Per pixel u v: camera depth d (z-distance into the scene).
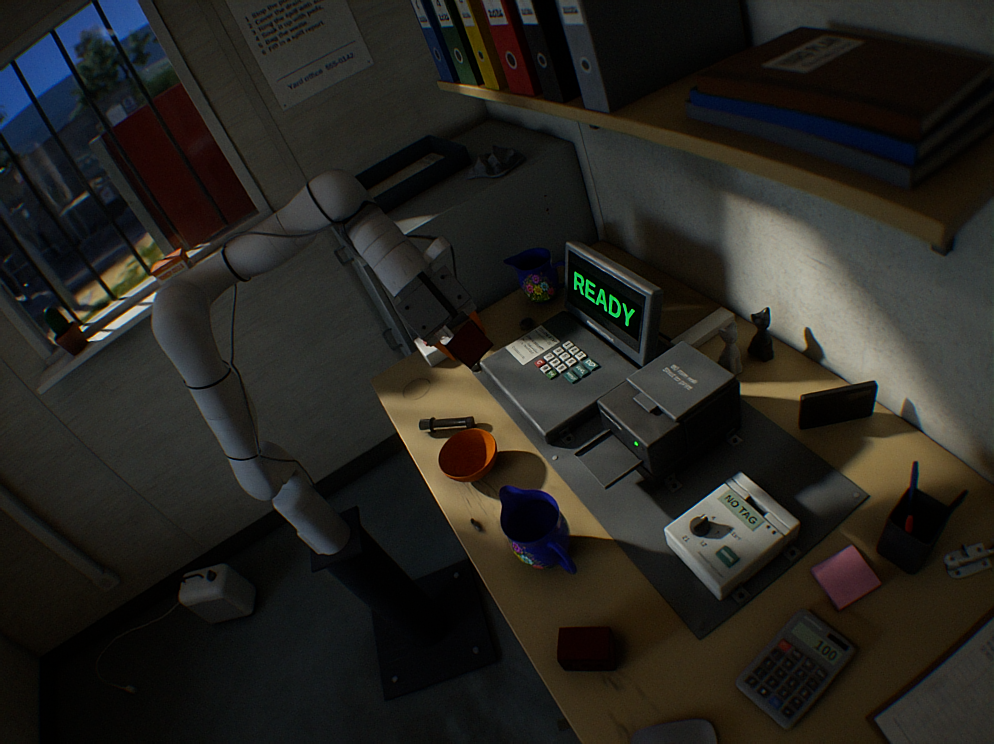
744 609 0.758
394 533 2.018
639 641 0.782
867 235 0.747
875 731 0.566
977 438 0.716
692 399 0.886
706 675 0.713
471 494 1.084
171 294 0.796
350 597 1.881
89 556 1.891
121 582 2.016
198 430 1.859
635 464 0.920
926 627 0.627
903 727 0.550
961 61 0.410
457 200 1.356
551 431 1.081
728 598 0.776
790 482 0.865
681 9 0.649
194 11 1.226
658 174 1.151
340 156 1.616
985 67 0.390
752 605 0.757
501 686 1.501
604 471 0.939
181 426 1.822
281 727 1.599
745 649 0.718
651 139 0.635
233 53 1.332
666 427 0.880
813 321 0.967
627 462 0.935
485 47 0.870
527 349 1.270
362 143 1.624
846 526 0.780
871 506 0.784
